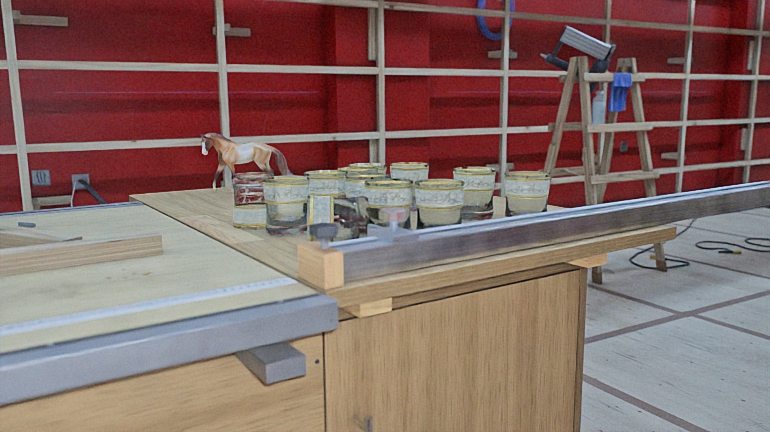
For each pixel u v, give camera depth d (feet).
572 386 3.935
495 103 14.488
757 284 11.038
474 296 3.382
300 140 11.564
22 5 9.731
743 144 18.438
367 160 12.510
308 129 12.332
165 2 10.729
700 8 17.511
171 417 2.570
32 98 9.974
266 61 11.730
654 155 17.449
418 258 2.929
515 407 3.679
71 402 2.354
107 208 4.710
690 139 18.115
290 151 12.215
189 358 2.151
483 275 3.057
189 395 2.598
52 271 2.953
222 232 3.798
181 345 2.130
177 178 11.244
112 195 10.756
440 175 14.024
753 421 6.368
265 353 2.505
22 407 2.267
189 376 2.587
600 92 12.006
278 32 11.763
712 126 18.526
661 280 11.331
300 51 12.025
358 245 2.797
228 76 11.427
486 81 14.273
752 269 12.005
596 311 9.707
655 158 17.488
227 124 10.866
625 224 3.726
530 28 14.674
